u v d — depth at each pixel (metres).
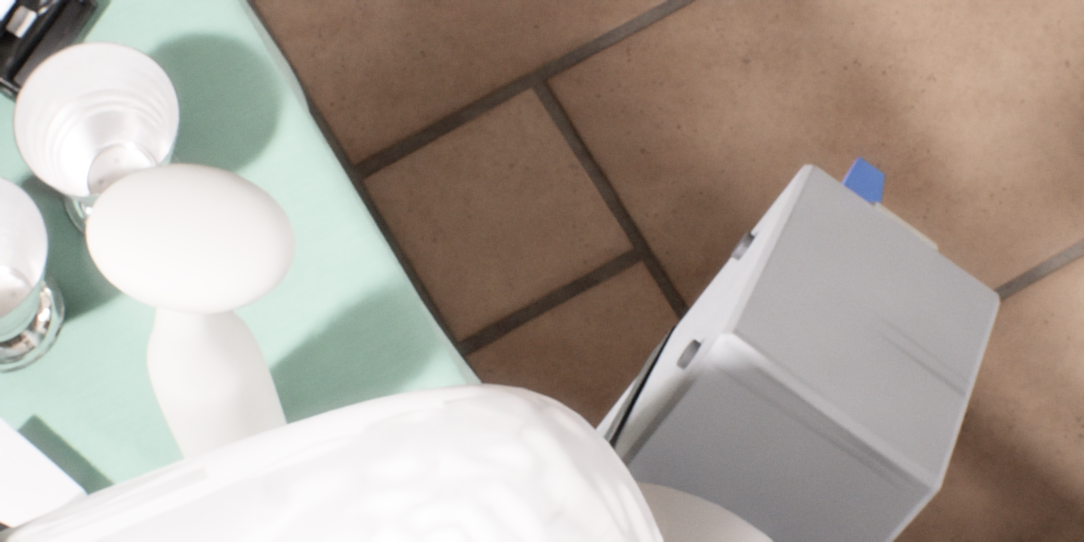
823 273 0.520
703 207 1.801
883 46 1.839
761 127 1.820
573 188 1.806
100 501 0.436
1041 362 1.765
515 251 1.792
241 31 1.026
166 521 0.418
